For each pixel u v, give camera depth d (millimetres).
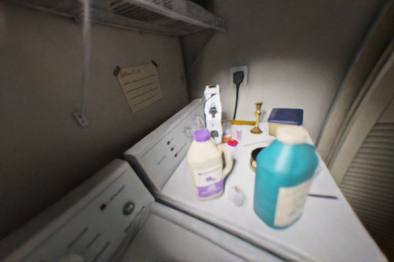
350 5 656
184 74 1059
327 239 359
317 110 845
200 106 945
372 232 954
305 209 414
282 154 292
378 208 877
